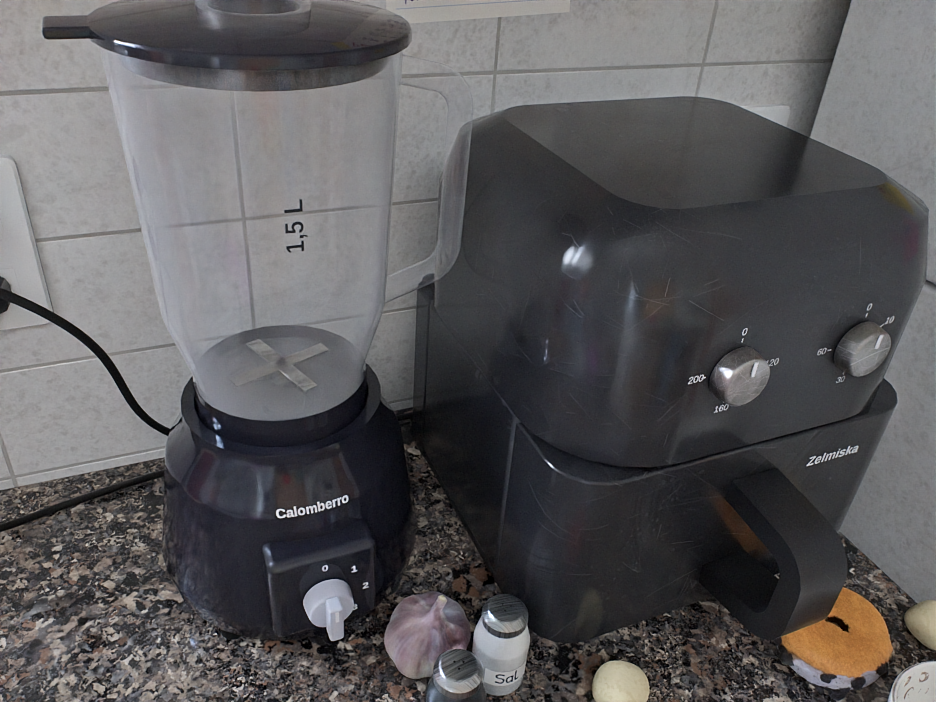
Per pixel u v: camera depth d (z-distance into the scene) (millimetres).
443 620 506
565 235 411
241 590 497
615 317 400
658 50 660
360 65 369
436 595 527
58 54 489
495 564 561
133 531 606
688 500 478
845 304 436
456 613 518
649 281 392
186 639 530
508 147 487
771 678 535
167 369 636
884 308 453
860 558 634
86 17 369
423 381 639
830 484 538
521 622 482
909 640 569
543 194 438
